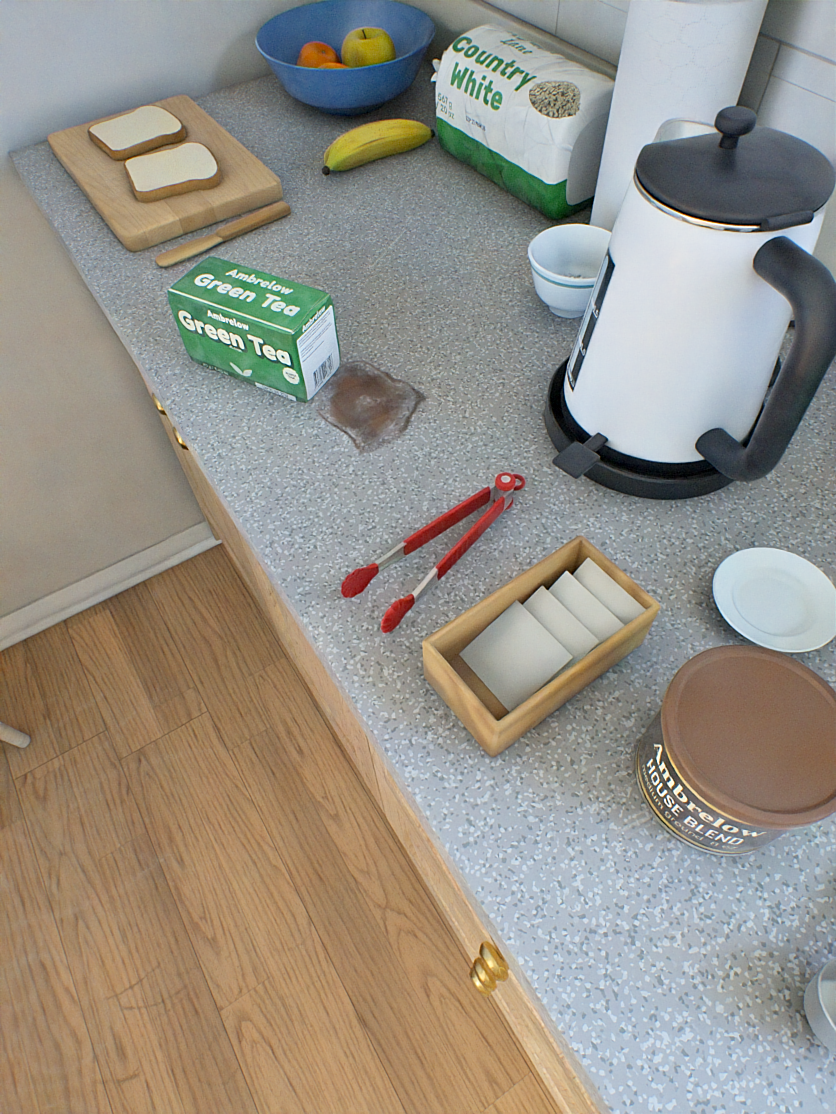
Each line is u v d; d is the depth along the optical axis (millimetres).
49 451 1298
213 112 988
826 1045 345
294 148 919
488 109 774
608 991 374
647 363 487
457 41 800
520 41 781
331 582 529
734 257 419
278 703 1451
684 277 436
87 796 1357
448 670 429
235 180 834
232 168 851
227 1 963
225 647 1531
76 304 1138
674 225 422
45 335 1145
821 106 627
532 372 654
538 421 617
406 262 763
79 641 1554
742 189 409
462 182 854
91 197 831
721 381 485
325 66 914
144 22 929
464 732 458
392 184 857
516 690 460
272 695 1462
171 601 1604
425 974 1166
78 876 1274
